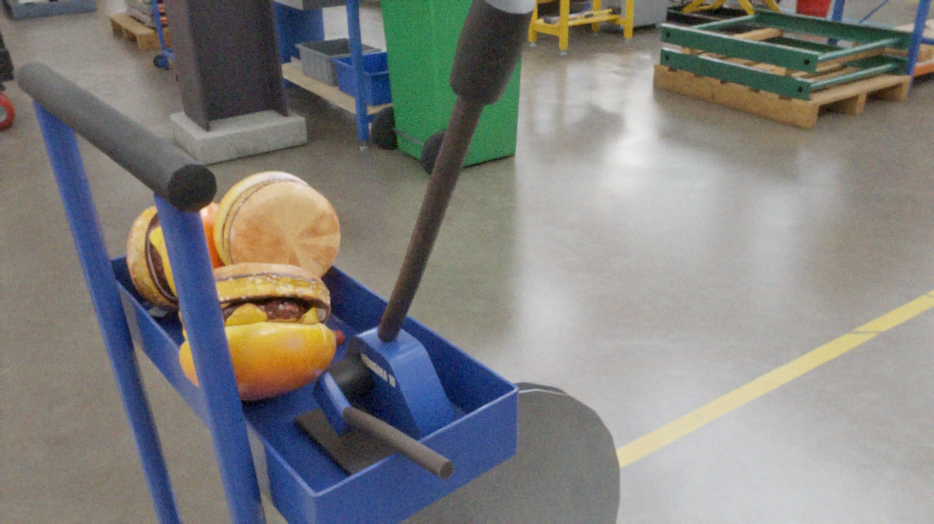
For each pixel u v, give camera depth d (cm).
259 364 51.8
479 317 229.9
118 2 770.7
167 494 81.0
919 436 179.0
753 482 167.5
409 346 59.4
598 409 190.7
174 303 75.4
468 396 63.2
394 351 58.8
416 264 52.7
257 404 66.1
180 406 196.0
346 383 59.3
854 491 164.4
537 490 99.8
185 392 65.7
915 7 640.7
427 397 58.5
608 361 208.4
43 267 265.8
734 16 620.4
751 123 384.0
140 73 507.8
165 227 44.4
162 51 508.6
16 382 206.9
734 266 253.8
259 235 68.8
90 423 190.9
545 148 359.4
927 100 410.5
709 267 253.6
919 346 210.9
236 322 52.4
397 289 55.2
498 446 58.1
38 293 249.7
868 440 178.3
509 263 259.6
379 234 282.2
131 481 172.6
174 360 65.2
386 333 58.9
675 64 431.1
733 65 399.5
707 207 295.9
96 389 203.2
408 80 331.5
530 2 39.0
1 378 208.7
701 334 218.8
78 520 162.7
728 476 169.2
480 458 57.3
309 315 55.3
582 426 101.2
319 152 362.5
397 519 53.8
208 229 73.5
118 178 339.2
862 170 325.2
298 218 70.4
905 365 203.4
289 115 370.2
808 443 177.9
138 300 81.2
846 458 173.3
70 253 274.8
